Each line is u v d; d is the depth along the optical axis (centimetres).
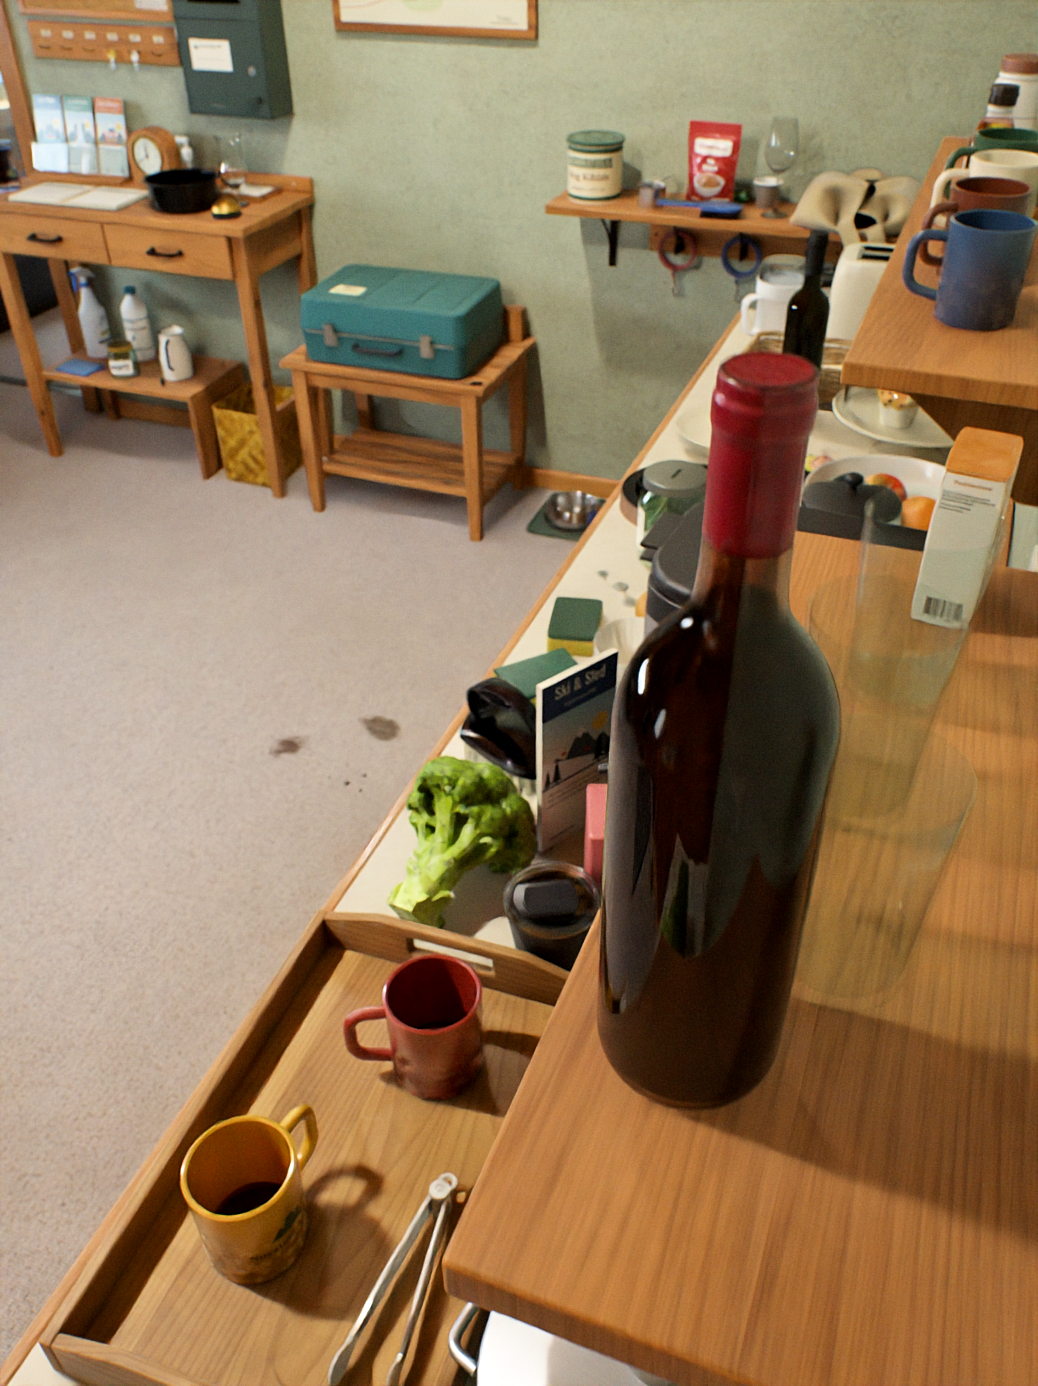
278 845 252.0
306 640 314.7
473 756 133.6
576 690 113.0
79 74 361.7
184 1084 204.6
